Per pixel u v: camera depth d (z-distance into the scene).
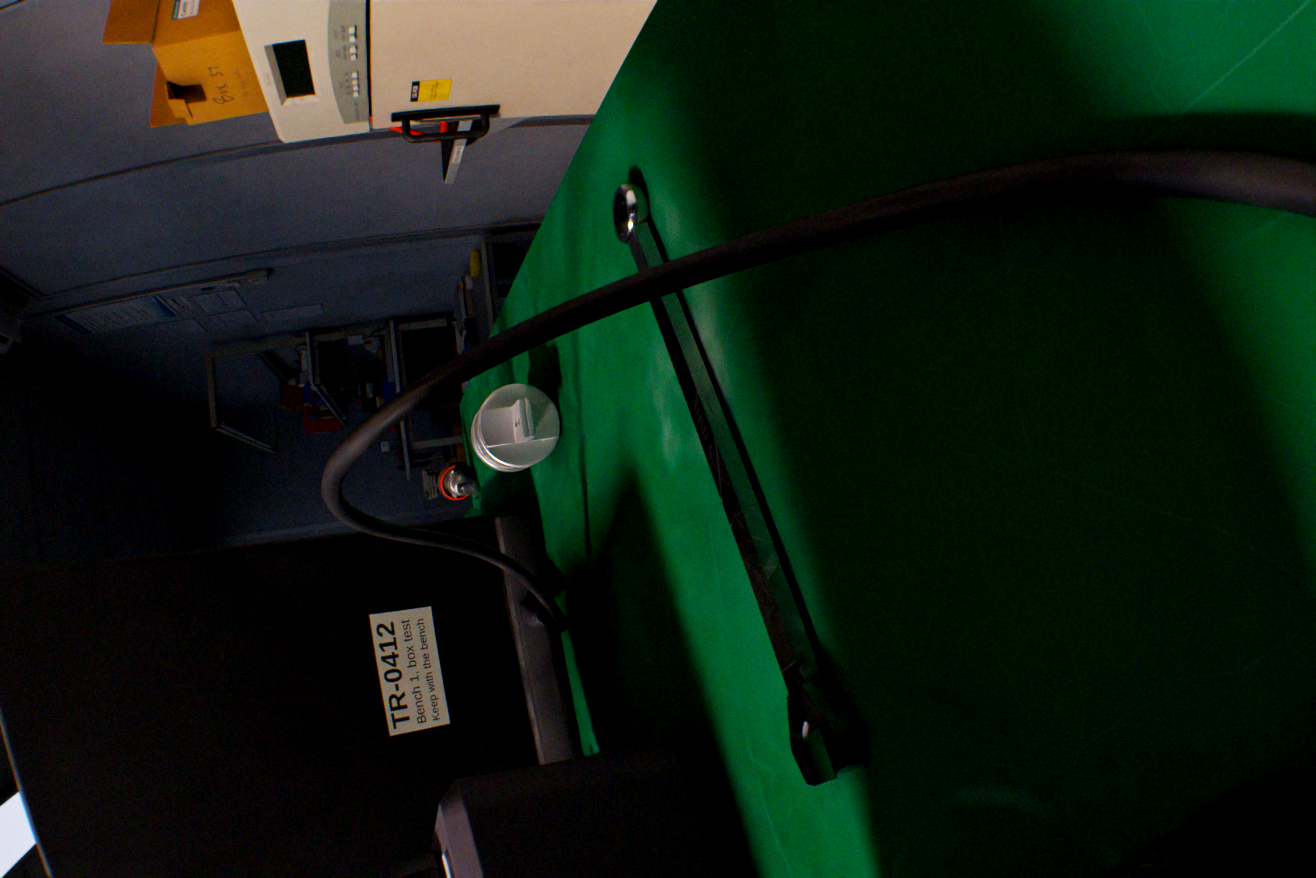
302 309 3.860
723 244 0.093
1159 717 0.057
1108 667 0.063
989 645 0.081
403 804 0.293
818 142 0.100
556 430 0.280
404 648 0.309
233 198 2.302
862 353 0.099
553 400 0.291
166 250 2.566
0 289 2.283
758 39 0.110
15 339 2.388
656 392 0.179
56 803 0.198
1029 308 0.070
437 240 3.241
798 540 0.123
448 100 0.977
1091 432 0.064
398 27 0.732
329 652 0.287
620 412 0.208
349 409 7.086
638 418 0.194
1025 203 0.064
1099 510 0.064
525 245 3.545
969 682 0.085
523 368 0.345
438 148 2.330
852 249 0.098
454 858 0.153
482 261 3.065
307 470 6.931
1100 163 0.053
